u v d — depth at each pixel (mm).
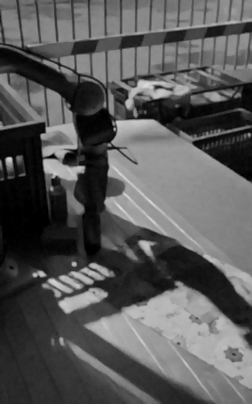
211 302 966
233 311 945
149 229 1195
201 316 930
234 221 1266
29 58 808
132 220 1236
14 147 1054
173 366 832
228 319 926
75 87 835
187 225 1216
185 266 1066
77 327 912
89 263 1080
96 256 1105
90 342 878
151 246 1134
